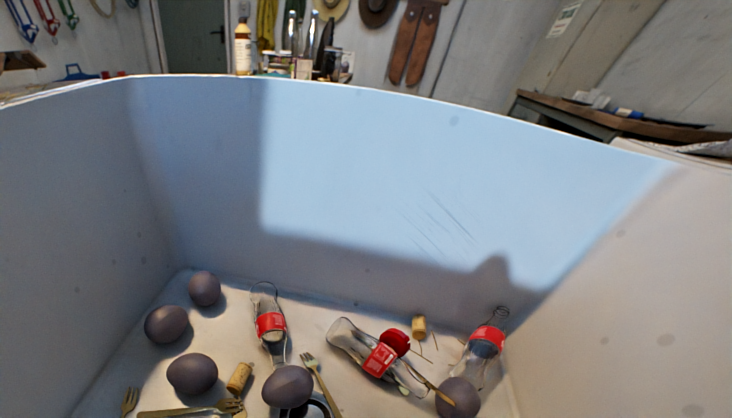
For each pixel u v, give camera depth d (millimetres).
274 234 428
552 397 322
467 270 388
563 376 313
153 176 386
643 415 214
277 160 340
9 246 222
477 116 249
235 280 519
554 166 259
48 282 271
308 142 315
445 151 284
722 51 987
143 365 394
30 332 262
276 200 384
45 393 292
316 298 500
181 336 430
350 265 437
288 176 353
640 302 237
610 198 261
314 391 381
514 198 297
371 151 306
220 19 2202
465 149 276
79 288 313
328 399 370
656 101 1151
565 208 285
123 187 342
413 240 377
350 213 372
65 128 241
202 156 357
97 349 362
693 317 193
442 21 1849
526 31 1748
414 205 340
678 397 192
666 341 208
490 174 287
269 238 436
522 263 354
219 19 2203
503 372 418
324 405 370
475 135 263
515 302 403
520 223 316
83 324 330
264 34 2110
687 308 198
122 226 358
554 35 1531
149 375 384
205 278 430
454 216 336
